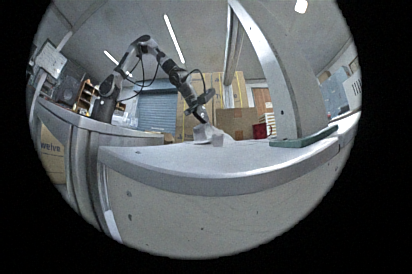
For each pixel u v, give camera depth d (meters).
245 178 0.055
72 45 1.328
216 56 2.054
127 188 0.067
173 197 0.061
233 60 0.740
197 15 1.265
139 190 0.066
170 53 2.018
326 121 0.077
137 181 0.066
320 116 0.085
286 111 0.128
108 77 0.311
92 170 0.072
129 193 0.063
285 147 0.106
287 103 0.126
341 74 0.772
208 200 0.057
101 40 1.488
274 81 0.166
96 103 0.282
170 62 0.421
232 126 0.567
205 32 1.542
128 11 1.097
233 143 0.341
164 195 0.063
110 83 0.302
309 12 0.666
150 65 2.373
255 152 0.129
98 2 0.745
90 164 0.073
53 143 0.276
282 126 0.135
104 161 0.075
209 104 1.325
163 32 1.545
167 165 0.081
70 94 1.198
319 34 0.879
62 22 0.651
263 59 0.203
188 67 2.438
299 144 0.077
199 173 0.065
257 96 2.501
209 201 0.056
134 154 0.099
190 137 1.192
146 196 0.063
